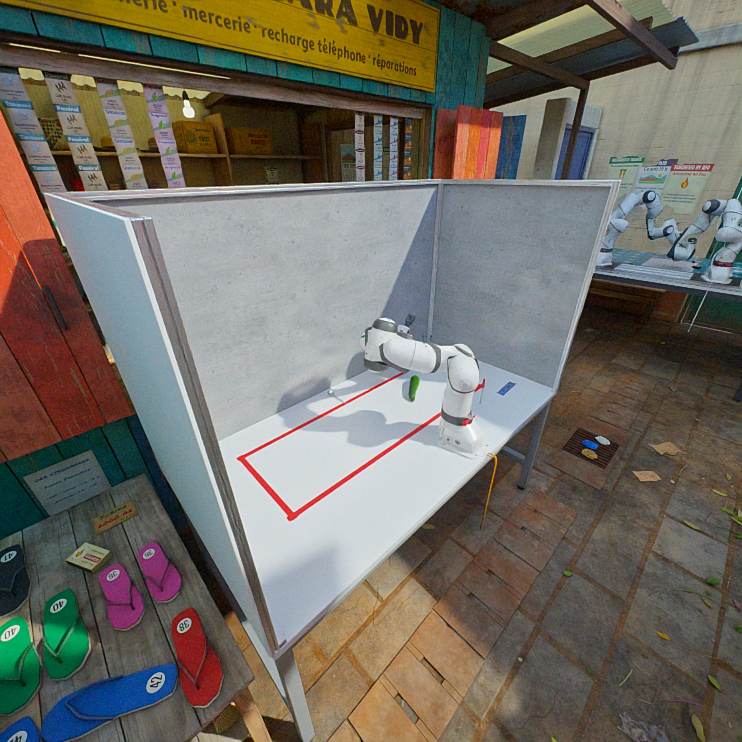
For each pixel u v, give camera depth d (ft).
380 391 5.872
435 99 6.641
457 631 4.811
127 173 4.175
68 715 2.611
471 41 6.757
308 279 4.910
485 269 6.036
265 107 10.828
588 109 12.744
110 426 4.700
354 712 4.101
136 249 1.185
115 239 1.338
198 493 2.295
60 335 3.526
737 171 11.733
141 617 3.212
